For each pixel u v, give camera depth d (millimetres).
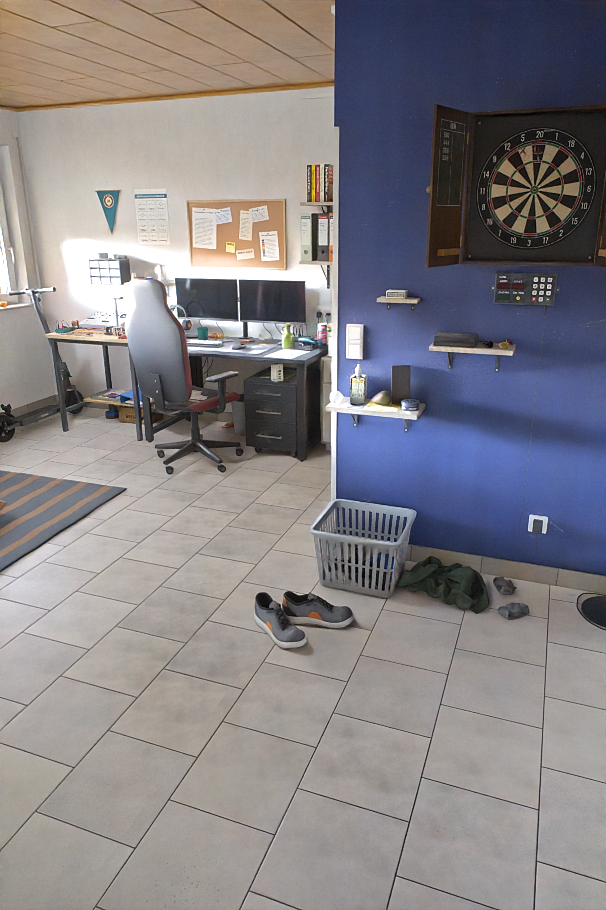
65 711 2309
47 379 6070
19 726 2242
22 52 3600
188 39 3367
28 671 2516
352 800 1946
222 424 5545
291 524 3714
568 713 2281
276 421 4663
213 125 4855
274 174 4807
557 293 2689
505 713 2284
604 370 2716
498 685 2421
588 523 2936
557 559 3038
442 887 1691
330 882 1706
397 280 2902
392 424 3120
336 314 3048
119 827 1865
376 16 2609
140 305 4070
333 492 3346
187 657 2589
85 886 1701
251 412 4713
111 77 4242
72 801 1950
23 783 2014
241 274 5143
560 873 1725
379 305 2965
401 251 2857
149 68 4000
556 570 3047
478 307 2816
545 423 2867
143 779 2025
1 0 2753
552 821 1874
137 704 2340
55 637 2720
